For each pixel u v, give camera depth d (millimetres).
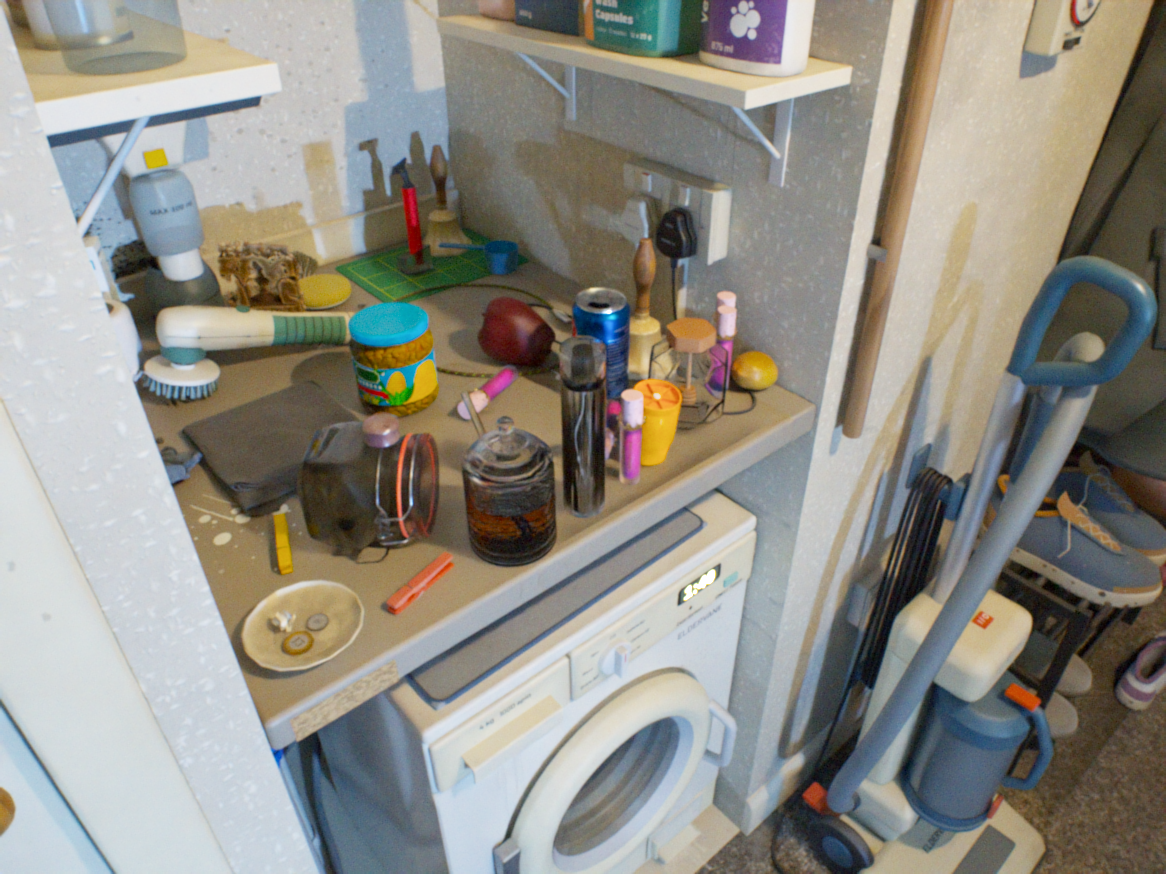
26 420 406
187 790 547
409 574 737
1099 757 1582
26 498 397
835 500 1101
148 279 1028
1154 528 1362
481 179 1316
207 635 534
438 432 914
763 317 973
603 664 980
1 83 341
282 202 1208
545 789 1009
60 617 434
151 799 529
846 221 837
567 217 1185
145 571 485
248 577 733
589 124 1075
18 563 407
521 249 1305
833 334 904
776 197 893
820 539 1126
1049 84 985
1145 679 1635
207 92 441
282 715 618
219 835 621
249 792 622
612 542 803
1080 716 1658
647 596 1003
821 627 1282
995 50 866
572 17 873
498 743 896
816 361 937
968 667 1088
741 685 1297
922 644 1041
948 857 1346
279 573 738
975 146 929
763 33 707
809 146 837
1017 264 1164
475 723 877
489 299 1178
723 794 1471
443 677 882
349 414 908
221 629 540
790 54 712
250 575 736
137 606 492
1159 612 1883
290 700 628
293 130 1172
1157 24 1129
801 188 864
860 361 932
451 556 737
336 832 1470
